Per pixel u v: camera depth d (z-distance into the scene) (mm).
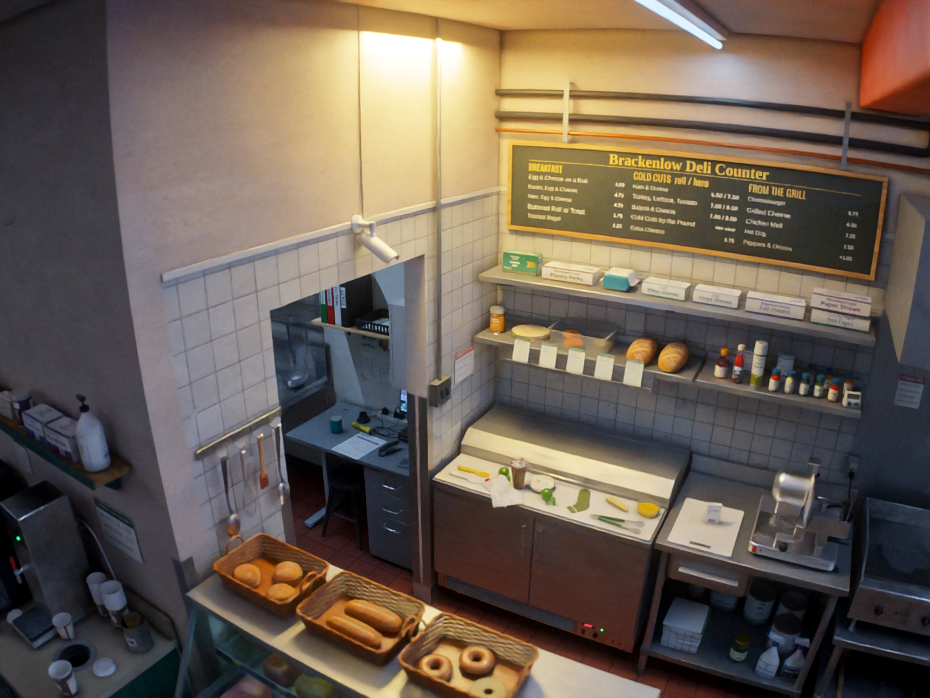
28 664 2092
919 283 1996
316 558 2211
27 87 1809
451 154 3156
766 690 3084
